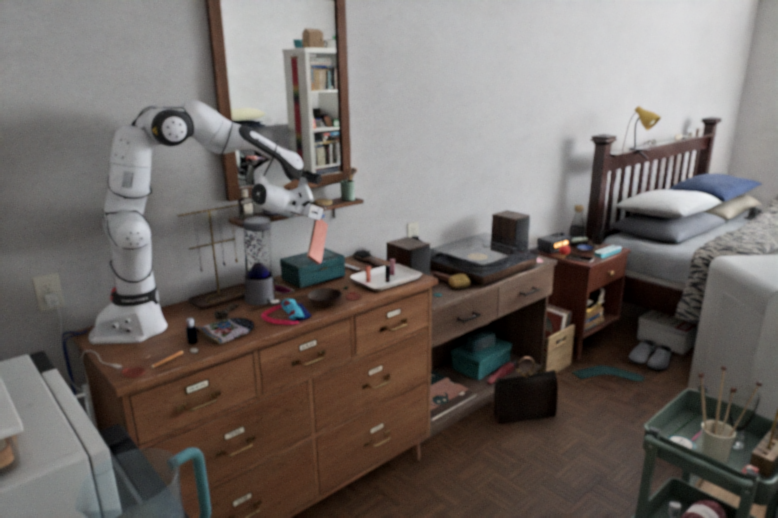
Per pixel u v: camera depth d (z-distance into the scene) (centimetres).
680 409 162.7
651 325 349.4
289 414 190.8
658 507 170.1
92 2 165.3
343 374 203.1
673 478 172.7
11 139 160.1
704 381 244.4
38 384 105.5
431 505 225.2
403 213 268.6
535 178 333.1
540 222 347.5
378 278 222.0
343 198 233.3
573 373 319.6
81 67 167.3
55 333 179.7
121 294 172.7
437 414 266.4
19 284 169.9
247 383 176.6
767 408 219.4
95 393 178.6
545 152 333.6
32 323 174.7
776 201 385.7
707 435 135.4
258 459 186.6
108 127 175.9
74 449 87.3
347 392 206.5
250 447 178.4
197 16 185.6
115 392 148.6
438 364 310.2
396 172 259.5
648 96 400.5
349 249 251.8
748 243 313.7
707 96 467.1
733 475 131.5
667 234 339.4
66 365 184.2
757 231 335.9
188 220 199.8
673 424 158.2
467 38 269.4
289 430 192.5
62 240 174.8
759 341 209.8
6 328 170.4
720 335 232.4
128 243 160.6
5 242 165.0
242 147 180.6
